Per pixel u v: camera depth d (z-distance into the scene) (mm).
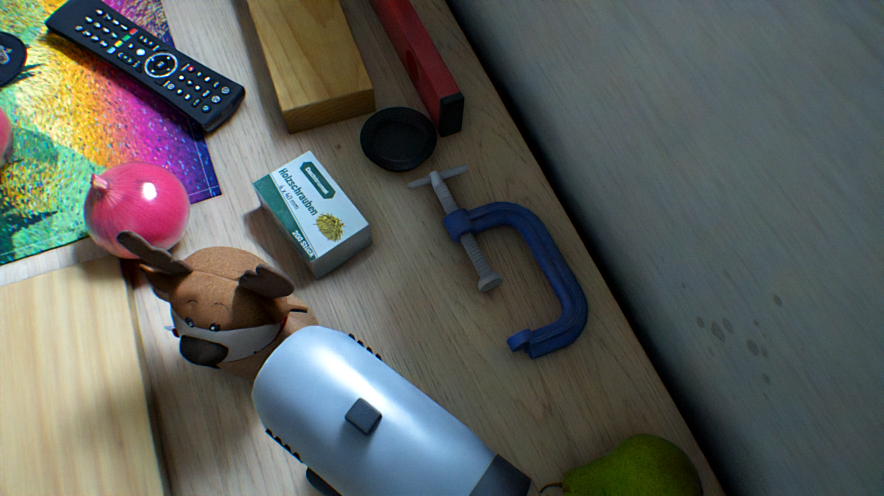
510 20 616
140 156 607
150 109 632
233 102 619
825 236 339
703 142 407
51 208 579
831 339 361
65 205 581
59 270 537
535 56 592
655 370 542
